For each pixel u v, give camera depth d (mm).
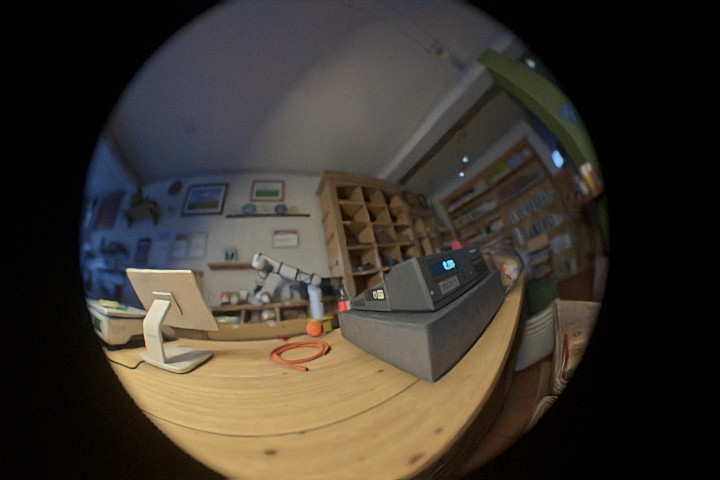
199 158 1404
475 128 1635
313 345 434
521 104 767
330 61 861
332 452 51
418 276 235
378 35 582
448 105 1199
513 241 1720
